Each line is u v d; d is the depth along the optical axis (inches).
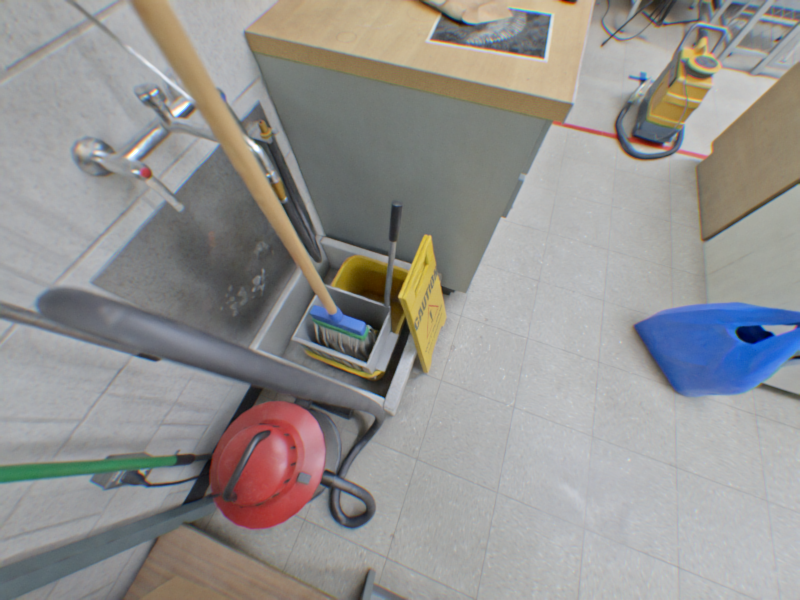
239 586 31.39
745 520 39.68
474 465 42.12
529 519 39.50
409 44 23.73
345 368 35.50
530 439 43.61
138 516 30.49
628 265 56.54
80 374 21.07
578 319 51.74
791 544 38.63
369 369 32.11
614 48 89.03
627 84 81.33
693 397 46.35
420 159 29.46
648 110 67.72
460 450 42.91
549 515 39.71
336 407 43.03
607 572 37.26
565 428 44.29
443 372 47.63
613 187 65.05
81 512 24.45
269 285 39.01
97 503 25.58
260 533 38.60
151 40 18.81
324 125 29.95
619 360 48.73
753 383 37.17
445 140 26.68
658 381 47.35
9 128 14.54
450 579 36.83
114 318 8.53
